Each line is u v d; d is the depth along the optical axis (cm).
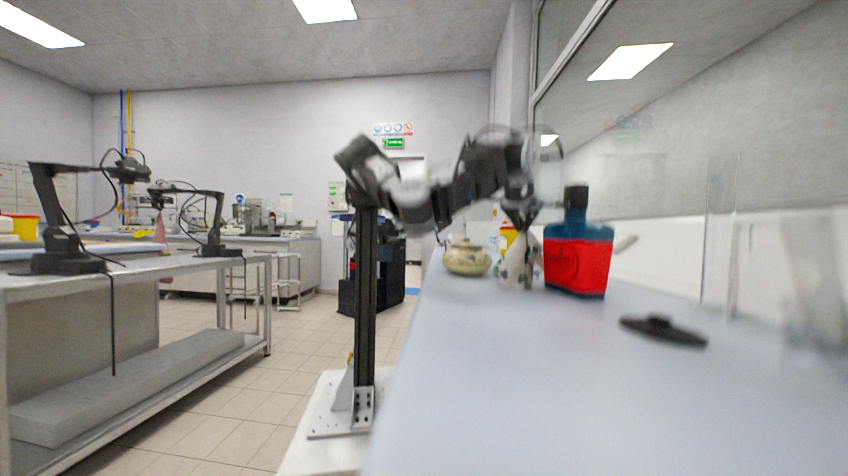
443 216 37.1
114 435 91.4
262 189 343.7
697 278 45.4
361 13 225.3
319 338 199.5
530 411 15.2
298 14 227.9
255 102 341.2
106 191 379.7
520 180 40.8
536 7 192.4
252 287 270.7
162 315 241.7
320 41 260.1
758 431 14.1
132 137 370.3
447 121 306.6
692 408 15.8
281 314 252.6
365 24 237.3
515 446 12.7
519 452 12.4
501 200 49.3
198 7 223.2
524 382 18.2
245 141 345.0
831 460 12.3
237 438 103.3
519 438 13.2
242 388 135.4
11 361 93.8
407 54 276.2
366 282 62.9
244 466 91.3
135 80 338.9
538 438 13.2
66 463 79.9
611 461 12.0
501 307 36.4
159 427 108.0
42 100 331.0
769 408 16.0
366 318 63.3
